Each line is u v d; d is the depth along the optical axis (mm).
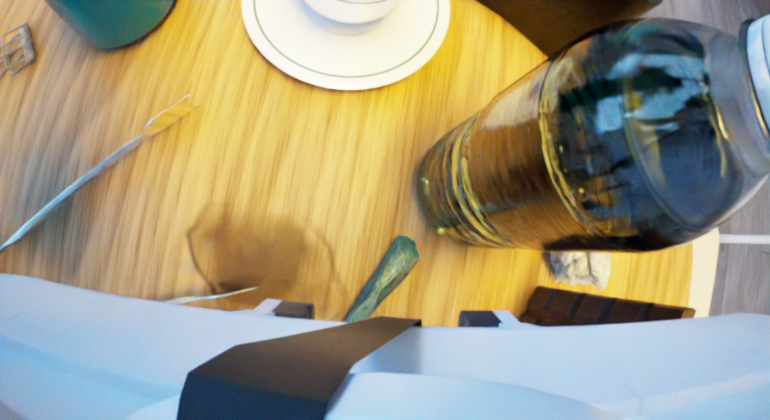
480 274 237
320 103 228
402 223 231
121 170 207
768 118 52
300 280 220
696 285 600
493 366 59
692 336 65
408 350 65
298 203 223
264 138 222
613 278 253
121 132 208
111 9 166
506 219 140
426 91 239
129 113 210
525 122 112
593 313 177
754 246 1240
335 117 229
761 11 1428
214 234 214
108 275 202
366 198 229
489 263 238
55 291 74
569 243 120
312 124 227
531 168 111
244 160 219
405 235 231
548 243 132
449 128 240
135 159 209
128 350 53
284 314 114
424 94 239
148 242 208
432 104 239
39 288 73
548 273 244
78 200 201
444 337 72
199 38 219
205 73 219
